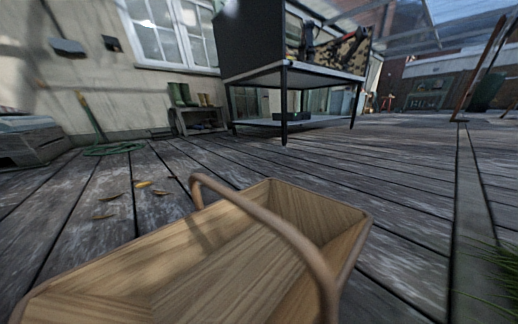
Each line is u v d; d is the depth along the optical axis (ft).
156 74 5.765
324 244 1.057
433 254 1.061
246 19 3.562
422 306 0.792
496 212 1.437
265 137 5.565
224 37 4.385
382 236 1.221
